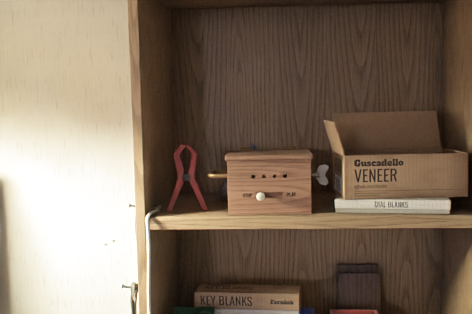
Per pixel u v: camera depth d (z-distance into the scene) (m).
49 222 1.503
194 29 1.395
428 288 1.408
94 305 1.513
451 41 1.283
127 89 1.460
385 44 1.367
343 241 1.413
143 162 1.132
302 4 1.362
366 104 1.382
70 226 1.500
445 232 1.359
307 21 1.375
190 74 1.405
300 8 1.374
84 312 1.517
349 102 1.384
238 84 1.399
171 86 1.391
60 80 1.470
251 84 1.397
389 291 1.416
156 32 1.249
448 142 1.321
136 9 1.107
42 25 1.461
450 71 1.295
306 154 1.124
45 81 1.473
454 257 1.283
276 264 1.429
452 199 1.264
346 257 1.416
